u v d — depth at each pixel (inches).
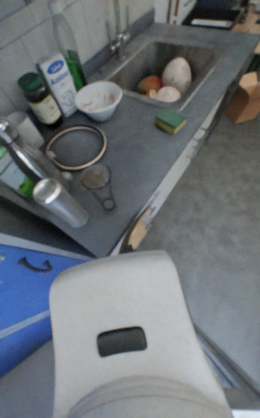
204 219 50.27
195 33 28.70
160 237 49.62
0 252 10.77
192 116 20.27
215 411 2.14
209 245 46.93
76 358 2.42
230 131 63.49
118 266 2.64
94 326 2.45
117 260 2.79
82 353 2.42
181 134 19.25
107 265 2.71
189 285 43.35
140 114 21.60
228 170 56.40
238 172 55.60
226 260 44.77
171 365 2.30
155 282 2.47
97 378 2.35
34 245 13.42
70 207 12.42
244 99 57.72
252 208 49.87
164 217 52.13
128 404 2.04
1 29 16.00
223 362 13.87
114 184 17.45
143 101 22.49
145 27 31.25
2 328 16.06
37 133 20.12
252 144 59.69
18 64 18.49
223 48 25.49
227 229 48.18
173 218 51.62
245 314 39.35
